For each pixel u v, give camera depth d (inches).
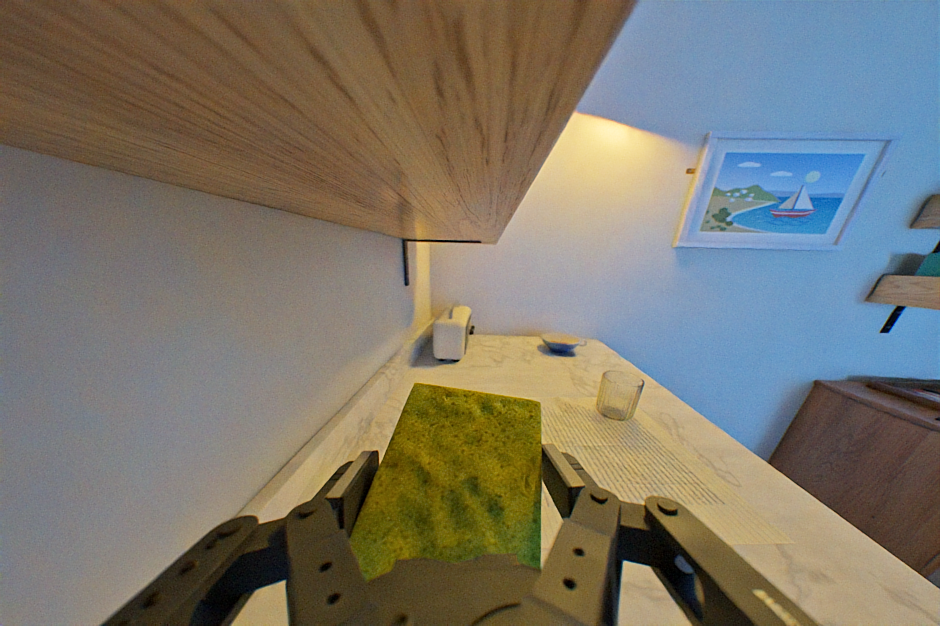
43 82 2.55
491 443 4.78
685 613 2.66
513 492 4.26
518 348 33.38
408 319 27.59
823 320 36.18
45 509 4.89
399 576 2.43
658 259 34.33
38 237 4.64
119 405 5.81
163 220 6.39
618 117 29.13
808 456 39.86
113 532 5.84
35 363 4.69
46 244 4.72
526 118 2.97
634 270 34.98
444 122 3.10
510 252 34.90
